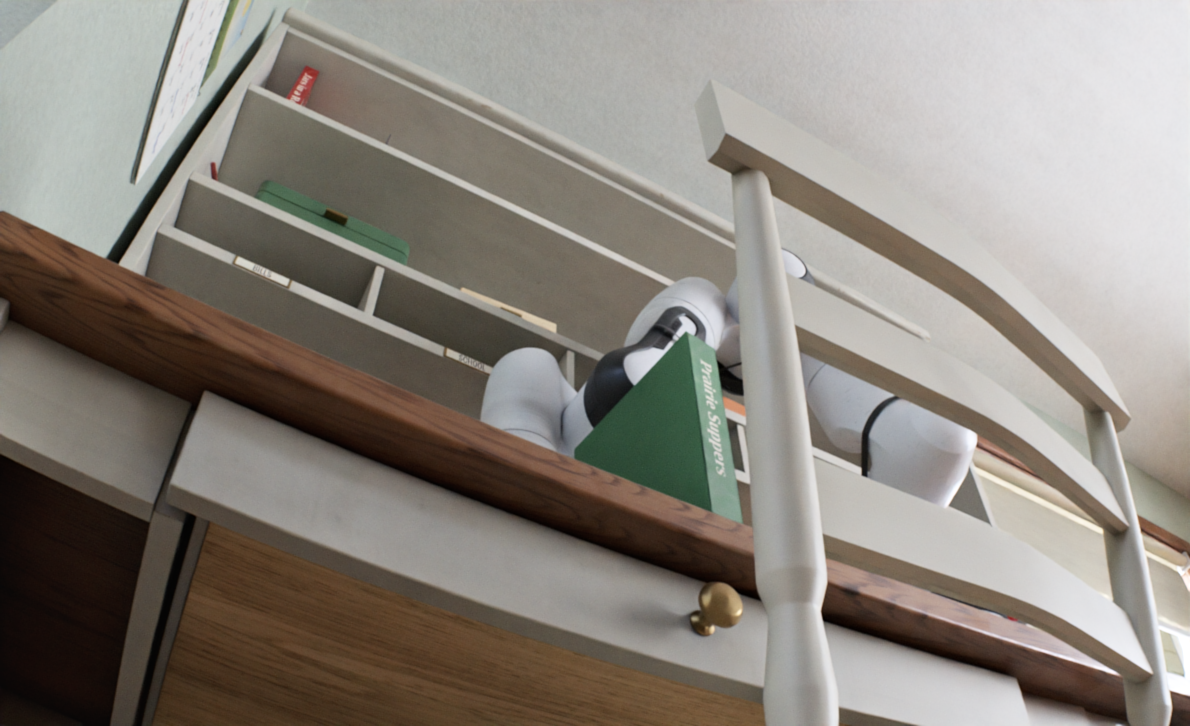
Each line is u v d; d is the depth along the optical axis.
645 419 0.838
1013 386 2.921
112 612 0.702
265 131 1.425
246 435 0.549
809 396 1.300
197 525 0.533
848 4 2.153
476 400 1.252
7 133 0.516
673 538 0.659
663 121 2.329
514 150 1.741
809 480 0.453
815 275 1.970
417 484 0.602
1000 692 0.779
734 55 2.228
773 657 0.402
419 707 0.652
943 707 0.723
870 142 2.383
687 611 0.653
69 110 0.638
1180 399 3.011
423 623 0.588
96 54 0.647
